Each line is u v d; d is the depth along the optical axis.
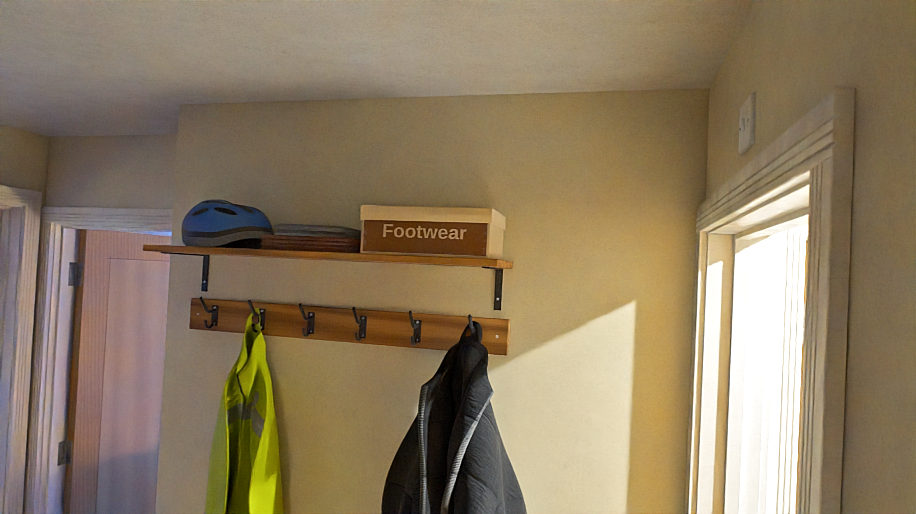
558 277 1.518
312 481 1.672
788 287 1.400
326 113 1.700
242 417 1.638
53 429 2.408
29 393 2.364
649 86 1.450
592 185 1.504
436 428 1.436
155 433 2.898
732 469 1.324
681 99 1.456
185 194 1.813
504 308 1.550
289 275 1.713
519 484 1.525
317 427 1.674
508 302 1.548
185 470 1.780
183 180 1.816
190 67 1.474
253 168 1.755
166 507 1.793
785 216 0.959
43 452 2.381
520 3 1.044
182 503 1.779
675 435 1.433
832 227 0.555
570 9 1.058
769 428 1.324
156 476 2.914
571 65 1.335
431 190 1.612
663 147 1.463
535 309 1.530
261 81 1.561
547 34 1.171
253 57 1.382
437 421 1.444
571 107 1.524
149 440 2.862
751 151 0.971
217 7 1.119
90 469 2.548
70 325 2.480
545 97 1.542
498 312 1.554
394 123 1.646
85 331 2.499
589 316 1.495
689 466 1.371
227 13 1.144
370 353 1.641
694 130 1.446
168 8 1.133
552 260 1.523
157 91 1.698
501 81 1.469
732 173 1.120
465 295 1.578
